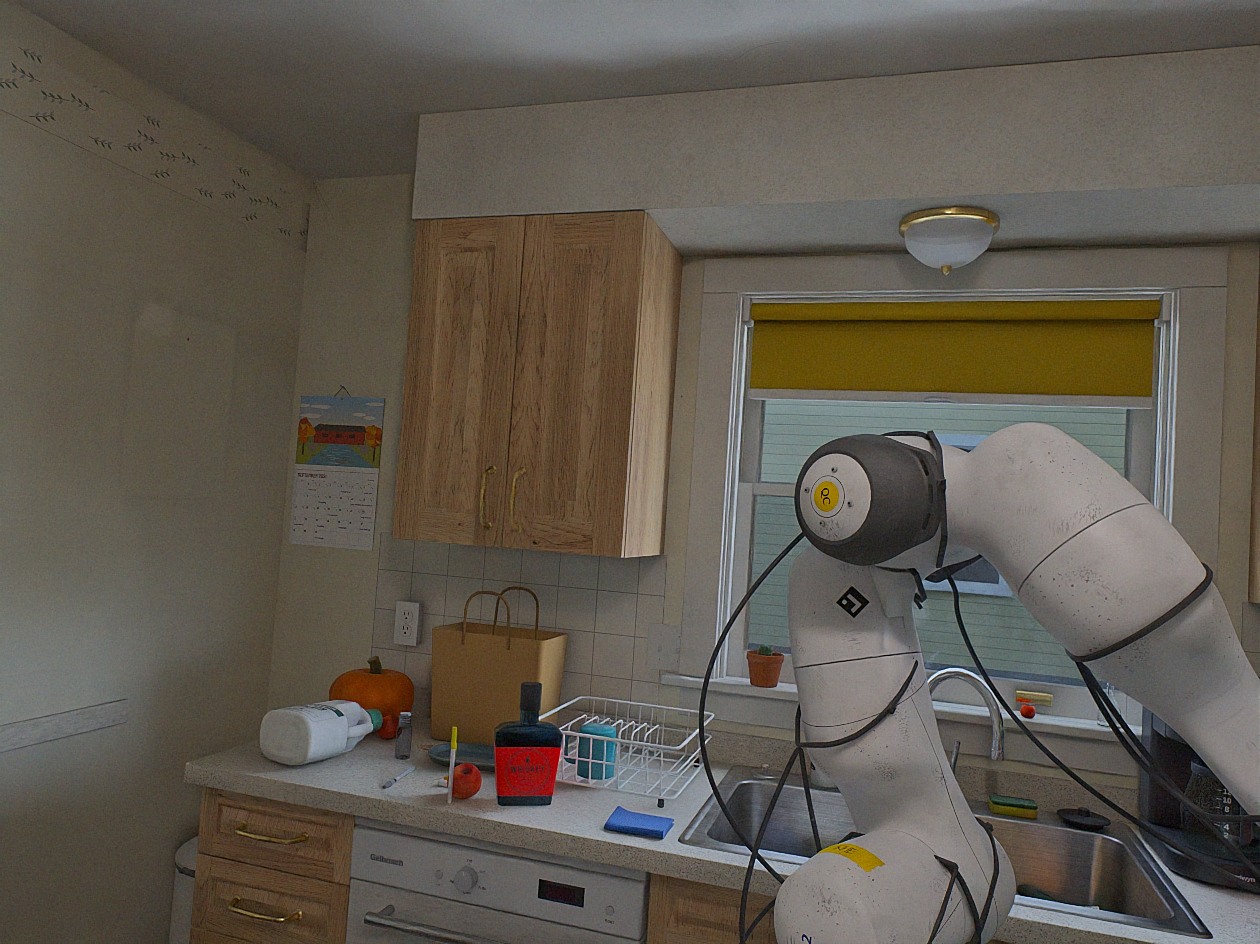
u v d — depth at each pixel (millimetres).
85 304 1923
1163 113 1638
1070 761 1905
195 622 2268
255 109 2159
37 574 1847
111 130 1961
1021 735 1937
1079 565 581
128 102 2001
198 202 2209
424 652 2399
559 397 1962
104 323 1970
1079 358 1960
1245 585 1844
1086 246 1978
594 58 1809
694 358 2232
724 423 2180
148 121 2053
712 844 1574
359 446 2501
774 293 2176
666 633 2201
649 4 1605
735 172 1875
